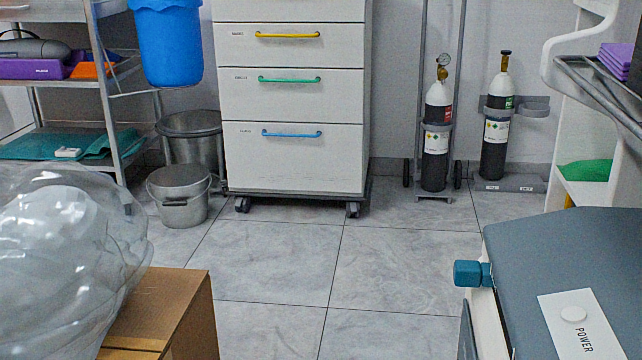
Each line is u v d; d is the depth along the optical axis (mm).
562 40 625
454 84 2282
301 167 2026
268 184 2074
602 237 556
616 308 462
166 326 868
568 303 483
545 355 440
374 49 2266
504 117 2191
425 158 2185
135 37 2383
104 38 2403
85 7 1865
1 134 2677
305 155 2004
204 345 999
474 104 2305
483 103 2294
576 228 583
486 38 2189
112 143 2069
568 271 524
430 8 2171
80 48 2379
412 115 2360
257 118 1969
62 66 2003
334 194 2076
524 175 2356
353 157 1982
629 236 555
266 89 1920
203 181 2022
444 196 2199
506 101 2163
